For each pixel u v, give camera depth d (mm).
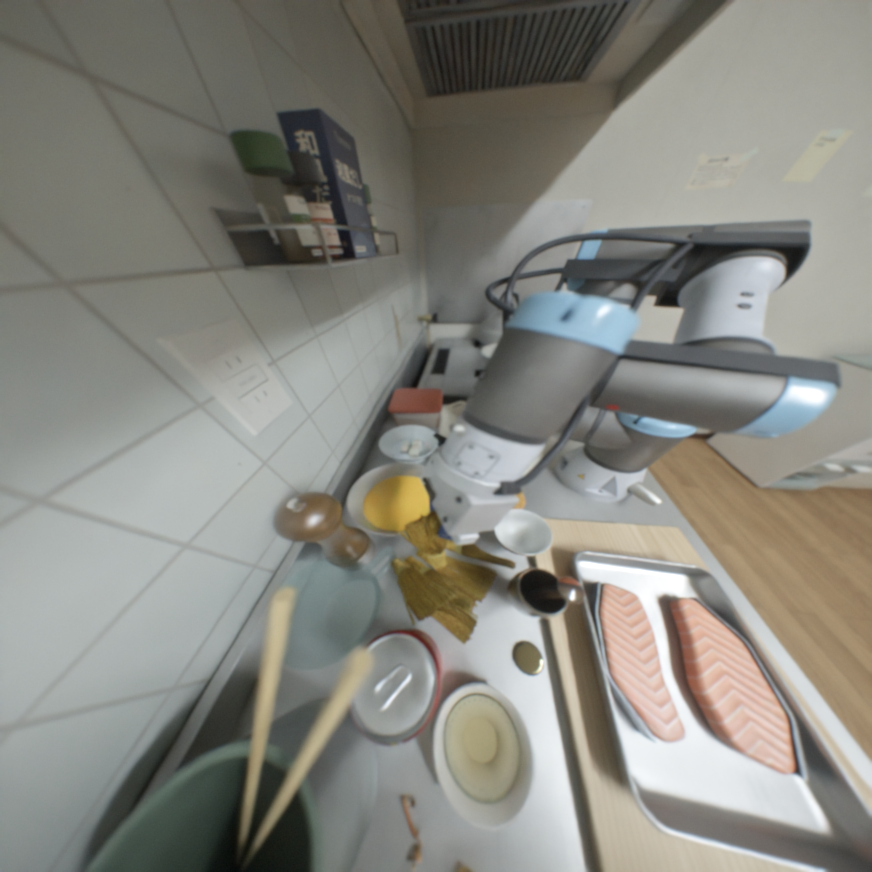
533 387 128
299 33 266
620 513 395
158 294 162
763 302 193
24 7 108
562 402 132
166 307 167
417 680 180
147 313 157
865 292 893
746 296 193
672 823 167
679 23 431
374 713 168
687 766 195
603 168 722
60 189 121
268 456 267
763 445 1232
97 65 130
